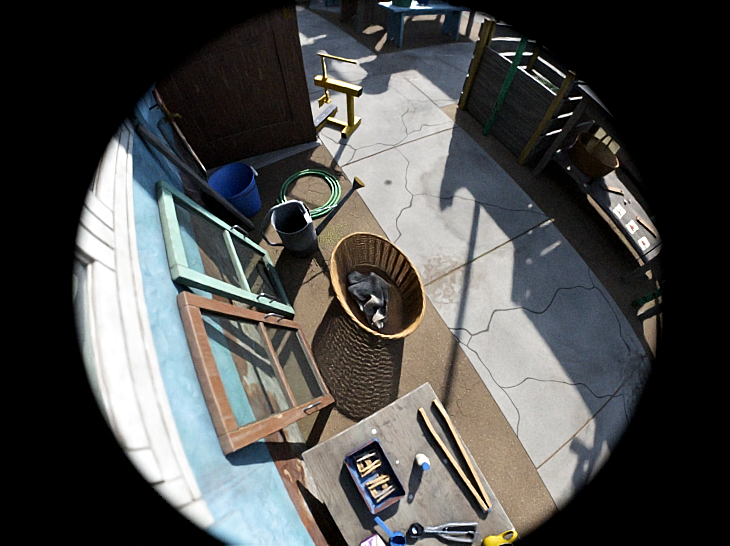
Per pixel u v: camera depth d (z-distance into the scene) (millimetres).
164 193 822
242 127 1619
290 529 606
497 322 1403
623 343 1359
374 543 647
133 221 562
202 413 552
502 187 1776
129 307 439
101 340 334
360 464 775
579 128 1742
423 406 858
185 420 483
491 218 1668
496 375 1295
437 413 850
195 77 1216
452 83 2284
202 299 742
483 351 1342
